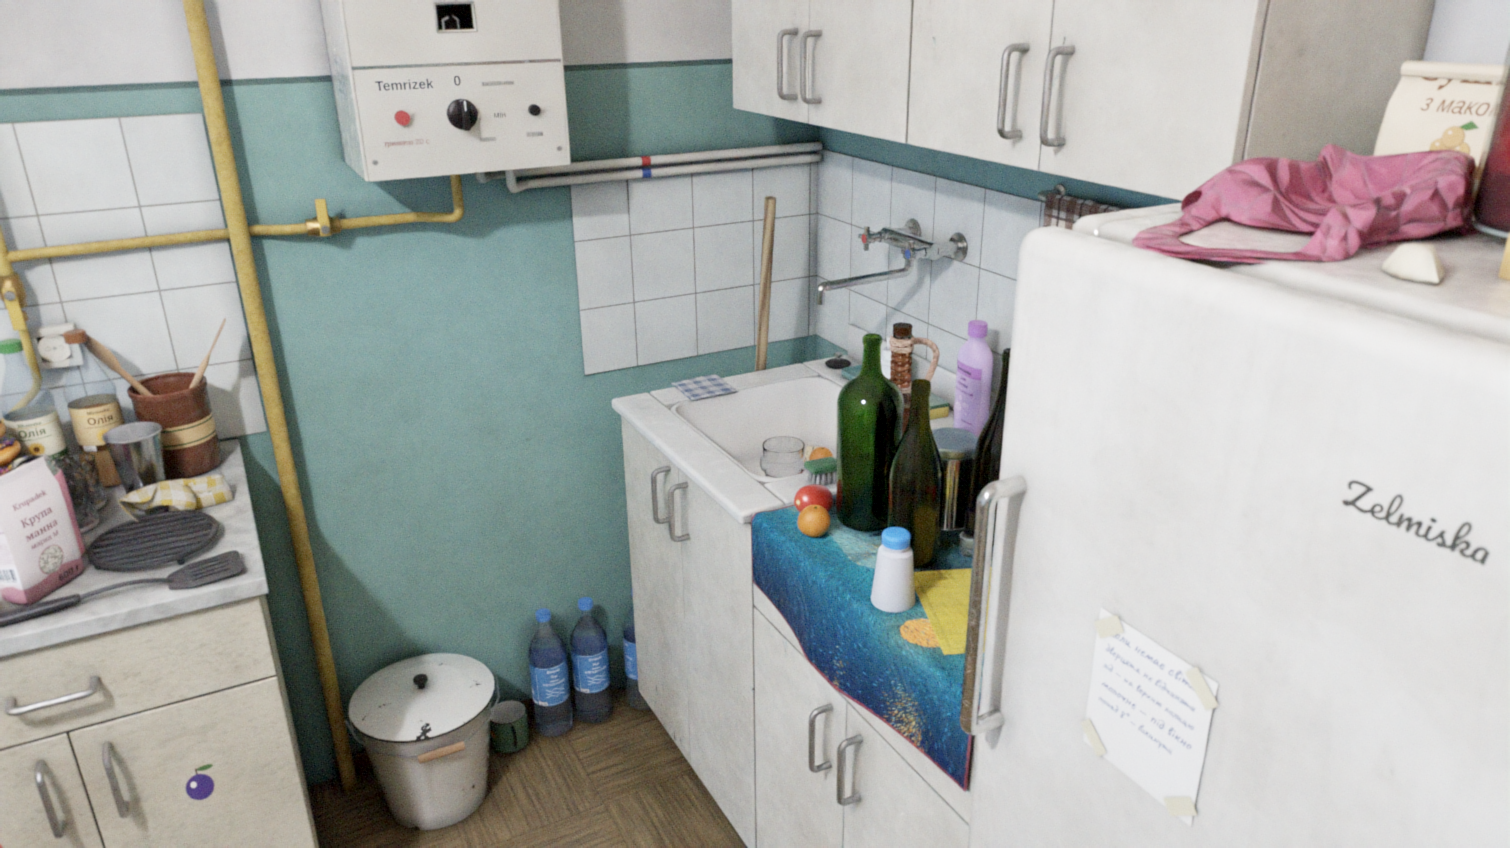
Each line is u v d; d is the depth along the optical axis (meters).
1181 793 0.918
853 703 1.545
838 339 2.513
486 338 2.212
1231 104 1.122
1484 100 1.015
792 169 2.418
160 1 1.752
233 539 1.666
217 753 1.627
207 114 1.795
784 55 1.911
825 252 2.491
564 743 2.495
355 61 1.709
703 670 2.087
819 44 1.803
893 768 1.476
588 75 2.129
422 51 1.751
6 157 1.721
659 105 2.221
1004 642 1.107
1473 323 0.697
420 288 2.113
